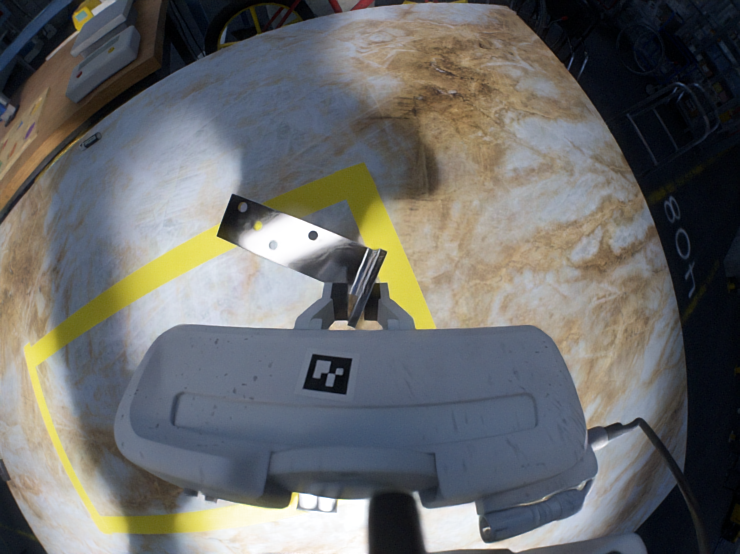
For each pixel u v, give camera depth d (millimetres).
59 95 311
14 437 193
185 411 81
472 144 307
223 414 83
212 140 287
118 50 279
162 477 62
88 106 324
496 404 90
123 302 257
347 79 308
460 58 327
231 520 235
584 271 300
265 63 305
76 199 264
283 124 294
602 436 81
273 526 239
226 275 271
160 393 82
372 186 291
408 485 77
